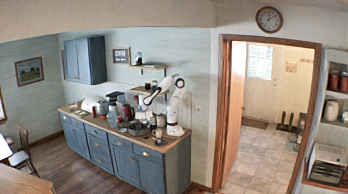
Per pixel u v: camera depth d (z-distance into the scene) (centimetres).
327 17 151.6
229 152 296.8
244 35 203.4
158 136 254.1
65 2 83.2
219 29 217.7
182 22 166.9
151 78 289.3
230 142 291.1
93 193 280.7
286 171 319.0
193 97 261.1
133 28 282.2
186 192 290.4
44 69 400.0
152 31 266.2
